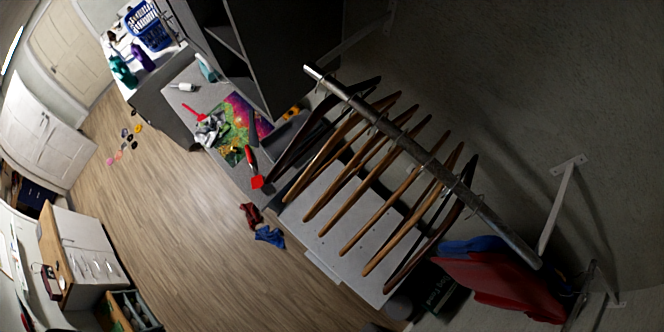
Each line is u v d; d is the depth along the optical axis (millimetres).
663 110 155
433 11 450
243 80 793
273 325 1815
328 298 1916
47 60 1205
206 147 1299
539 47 337
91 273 1276
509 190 684
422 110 736
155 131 2284
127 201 2030
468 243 923
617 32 183
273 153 1220
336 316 1872
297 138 537
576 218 517
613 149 320
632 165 289
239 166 1276
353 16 624
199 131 1292
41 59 1066
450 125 691
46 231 1010
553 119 414
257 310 1845
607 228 430
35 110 1026
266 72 567
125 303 1510
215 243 1991
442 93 621
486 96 519
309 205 1295
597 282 558
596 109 312
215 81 1441
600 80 272
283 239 2037
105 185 2056
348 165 508
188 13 539
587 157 391
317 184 1332
